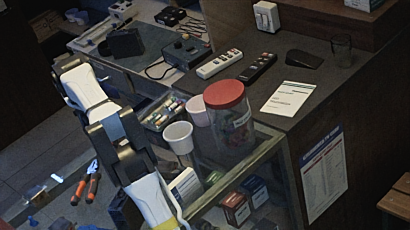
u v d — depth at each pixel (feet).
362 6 5.422
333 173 5.890
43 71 11.677
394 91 6.047
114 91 11.764
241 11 6.614
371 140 6.145
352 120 5.720
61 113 12.170
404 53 5.866
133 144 3.377
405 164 6.949
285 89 5.459
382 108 6.023
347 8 5.555
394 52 5.728
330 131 5.529
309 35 5.988
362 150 6.102
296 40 6.021
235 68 5.953
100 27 8.334
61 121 11.951
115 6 8.359
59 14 11.562
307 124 5.227
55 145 11.393
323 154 5.613
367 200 6.660
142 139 3.347
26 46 11.219
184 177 4.696
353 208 6.507
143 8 8.441
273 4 6.037
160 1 8.455
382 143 6.338
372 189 6.631
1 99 11.319
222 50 6.267
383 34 5.486
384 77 5.795
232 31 6.647
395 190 6.427
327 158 5.693
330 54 5.684
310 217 5.941
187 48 6.897
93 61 7.882
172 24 7.772
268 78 5.675
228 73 5.922
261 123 5.260
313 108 5.172
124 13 8.204
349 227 6.633
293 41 6.023
